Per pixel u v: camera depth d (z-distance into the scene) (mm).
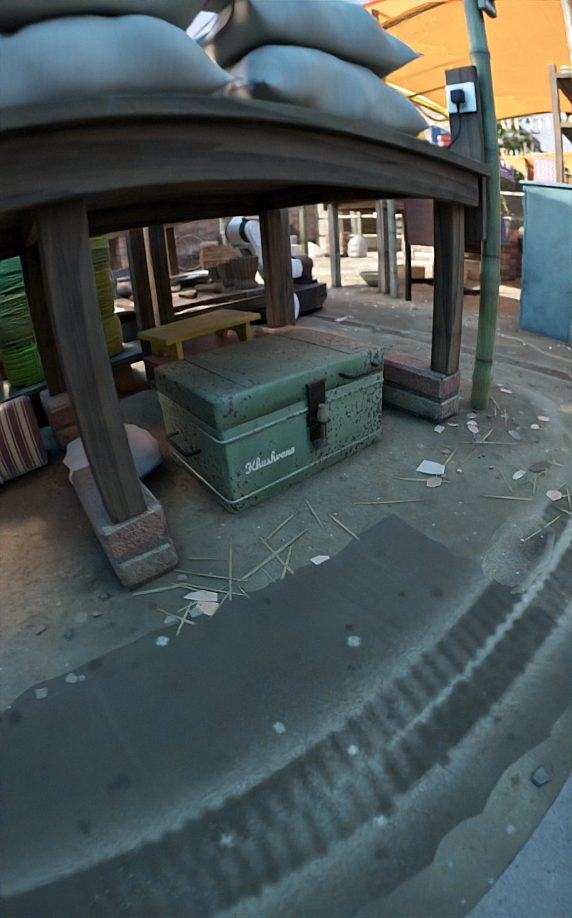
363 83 482
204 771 360
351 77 469
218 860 261
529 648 458
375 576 627
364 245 6939
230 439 722
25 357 1158
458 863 234
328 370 812
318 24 390
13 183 293
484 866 223
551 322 1863
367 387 905
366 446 987
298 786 342
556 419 1057
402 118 560
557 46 1457
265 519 781
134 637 542
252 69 408
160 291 1336
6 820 256
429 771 339
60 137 300
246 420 729
